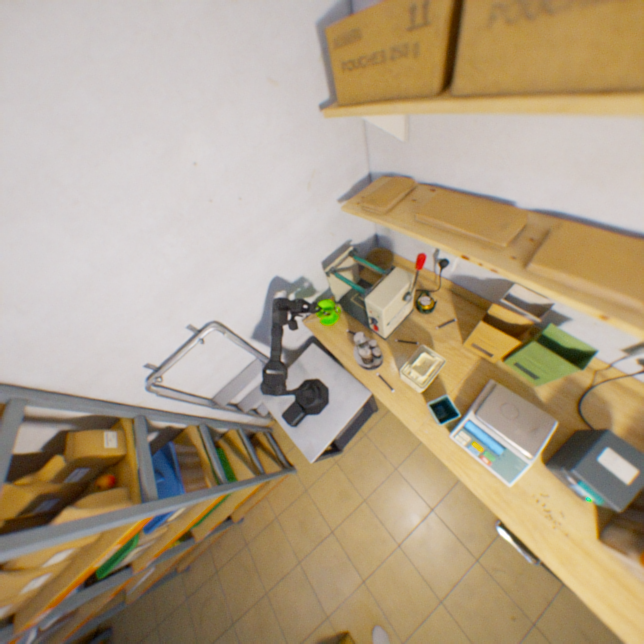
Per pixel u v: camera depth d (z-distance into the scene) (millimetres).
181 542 1143
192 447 1029
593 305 380
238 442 1380
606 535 486
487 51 279
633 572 445
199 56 408
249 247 776
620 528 473
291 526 1434
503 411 655
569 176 436
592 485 475
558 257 424
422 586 1085
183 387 964
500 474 615
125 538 588
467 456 692
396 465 1442
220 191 603
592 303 382
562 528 530
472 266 837
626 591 439
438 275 1030
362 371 972
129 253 546
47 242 428
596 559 481
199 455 1022
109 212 471
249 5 402
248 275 847
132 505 608
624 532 459
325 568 1256
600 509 523
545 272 433
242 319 962
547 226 500
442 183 691
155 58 373
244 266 811
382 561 1195
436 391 831
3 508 541
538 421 610
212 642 1206
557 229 458
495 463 628
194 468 940
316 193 812
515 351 760
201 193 575
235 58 443
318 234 947
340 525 1356
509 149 488
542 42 237
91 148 393
